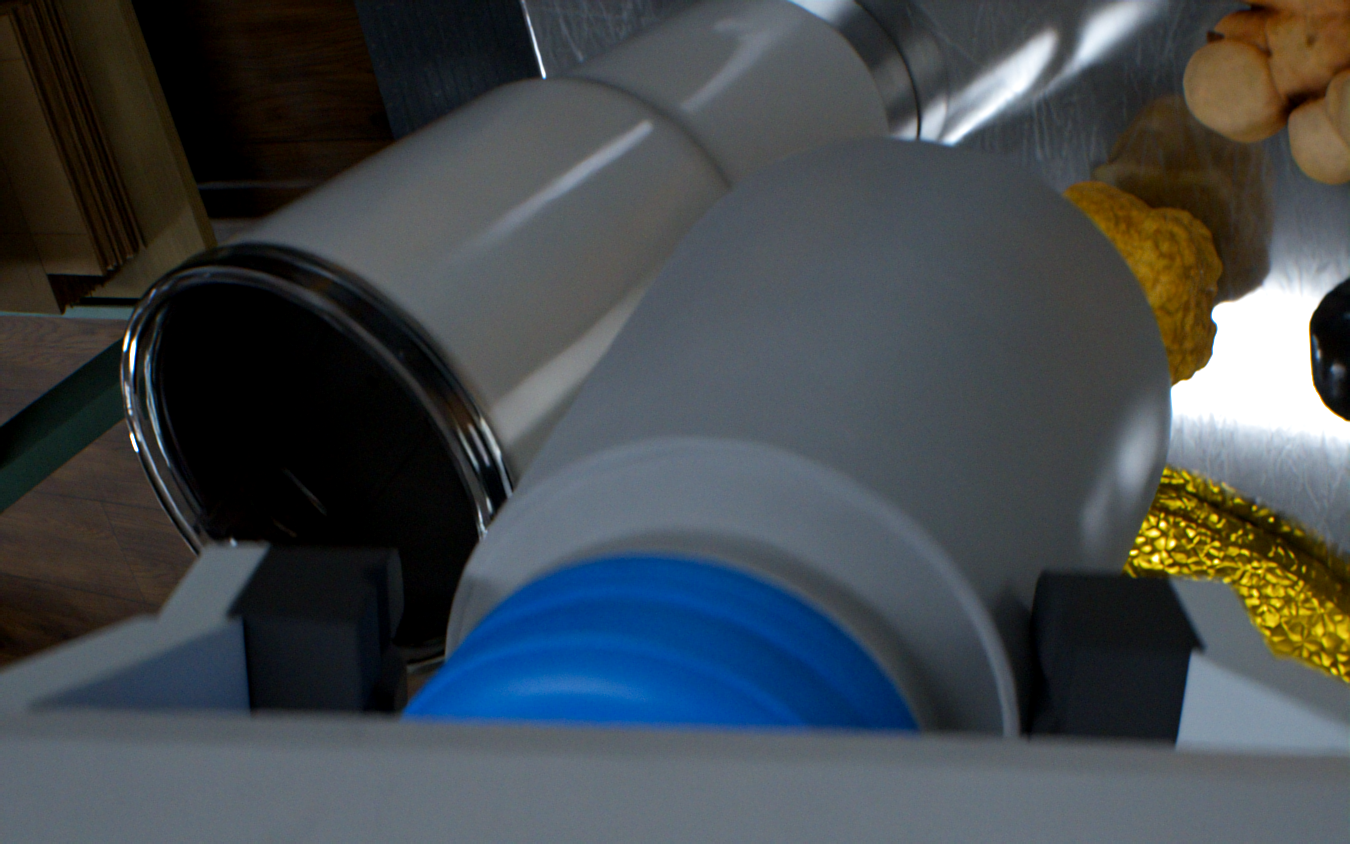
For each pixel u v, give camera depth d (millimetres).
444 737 92
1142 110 431
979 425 149
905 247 168
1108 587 135
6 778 88
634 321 174
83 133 1769
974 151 192
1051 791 88
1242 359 464
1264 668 122
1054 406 161
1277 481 482
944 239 171
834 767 89
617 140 382
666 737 93
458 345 339
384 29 1710
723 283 164
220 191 2003
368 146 1836
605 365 165
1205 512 496
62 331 2352
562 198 366
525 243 356
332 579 134
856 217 173
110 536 2621
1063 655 129
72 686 115
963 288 164
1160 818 86
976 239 174
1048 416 159
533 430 351
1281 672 122
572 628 120
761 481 135
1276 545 490
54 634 2915
